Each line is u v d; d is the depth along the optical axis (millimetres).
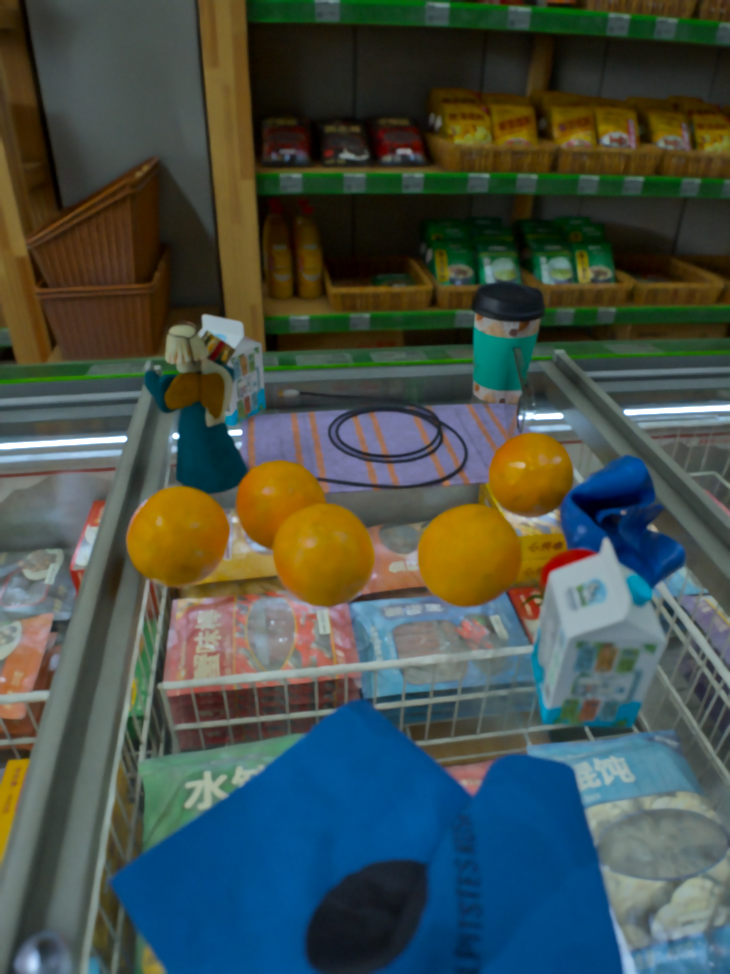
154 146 1871
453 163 1781
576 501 590
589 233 2153
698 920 507
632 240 2422
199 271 2088
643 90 2135
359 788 387
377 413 800
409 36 1959
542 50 1995
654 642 387
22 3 1701
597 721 430
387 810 375
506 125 1850
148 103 1808
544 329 2574
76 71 1737
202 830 368
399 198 2224
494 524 490
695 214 2399
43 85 1742
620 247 2431
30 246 1563
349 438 748
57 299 1640
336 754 404
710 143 1930
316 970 288
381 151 1853
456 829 341
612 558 403
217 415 627
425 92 2053
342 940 314
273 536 544
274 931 322
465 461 705
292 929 318
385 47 1967
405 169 1814
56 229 1553
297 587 492
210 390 614
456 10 1559
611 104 1945
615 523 593
